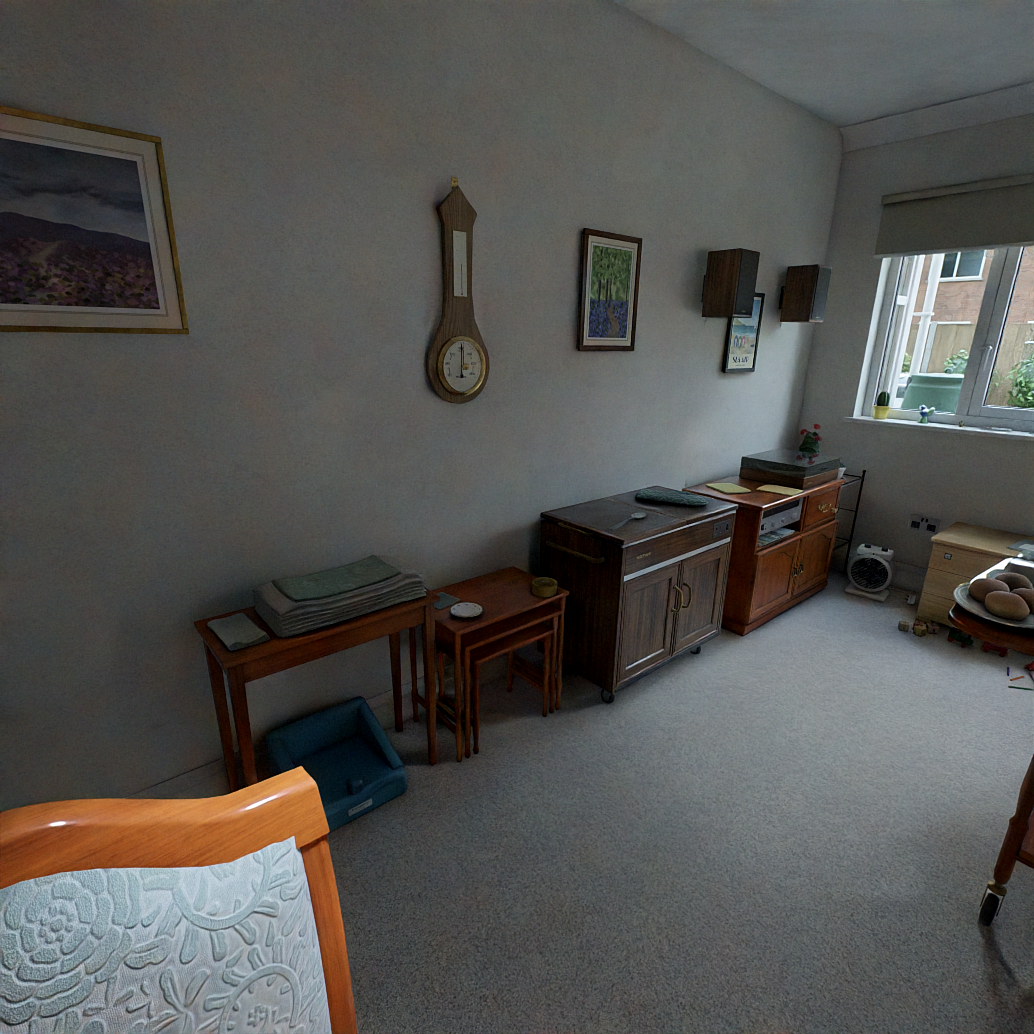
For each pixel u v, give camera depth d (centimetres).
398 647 202.0
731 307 260.0
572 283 222.5
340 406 174.8
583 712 225.2
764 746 207.8
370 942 138.4
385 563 179.7
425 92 168.8
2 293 120.4
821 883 155.4
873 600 327.7
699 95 243.0
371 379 179.2
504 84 184.4
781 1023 123.3
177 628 160.0
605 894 151.4
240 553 166.1
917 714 227.1
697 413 297.8
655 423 277.1
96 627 147.4
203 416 151.6
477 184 186.6
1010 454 297.5
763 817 176.7
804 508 298.6
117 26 123.4
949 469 318.3
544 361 222.8
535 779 190.5
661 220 246.2
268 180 148.4
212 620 158.2
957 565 285.3
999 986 131.1
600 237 223.5
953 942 140.6
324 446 174.6
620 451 265.2
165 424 146.5
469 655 187.9
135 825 43.2
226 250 146.1
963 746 209.4
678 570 228.4
